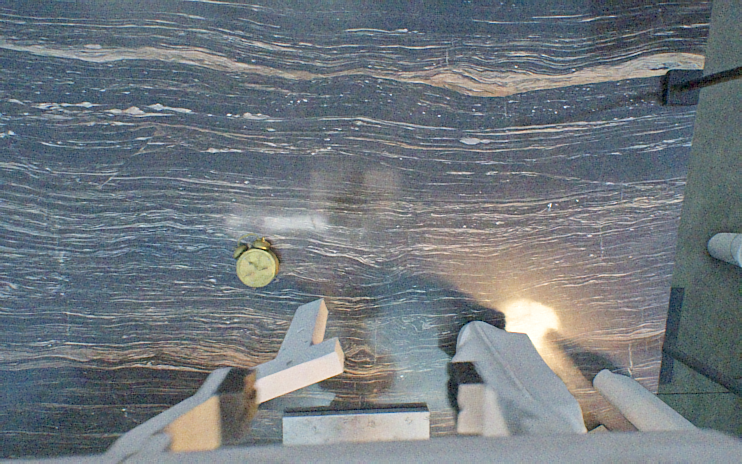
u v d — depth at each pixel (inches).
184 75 22.60
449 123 24.01
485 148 24.42
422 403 27.26
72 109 22.56
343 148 23.86
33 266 23.96
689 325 62.71
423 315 26.12
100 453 26.36
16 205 23.28
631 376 27.89
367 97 23.43
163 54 22.35
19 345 24.75
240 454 2.97
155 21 22.03
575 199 25.37
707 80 22.28
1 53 21.86
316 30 22.62
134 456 2.98
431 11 22.83
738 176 58.87
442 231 25.18
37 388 25.30
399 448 3.02
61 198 23.37
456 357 25.10
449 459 2.89
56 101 22.44
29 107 22.41
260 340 25.70
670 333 62.23
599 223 25.76
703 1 23.72
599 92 24.26
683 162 25.39
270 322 25.52
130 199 23.61
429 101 23.70
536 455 2.94
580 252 26.03
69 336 24.84
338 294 25.48
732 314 62.84
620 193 25.48
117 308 24.72
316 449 3.02
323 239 24.78
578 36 23.60
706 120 57.08
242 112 23.14
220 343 25.56
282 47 22.66
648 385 28.10
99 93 22.50
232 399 4.31
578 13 23.38
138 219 23.85
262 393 17.02
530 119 24.28
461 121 24.03
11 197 23.19
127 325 24.95
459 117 23.98
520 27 23.30
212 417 4.25
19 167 22.93
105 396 25.69
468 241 25.41
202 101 22.90
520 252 25.77
